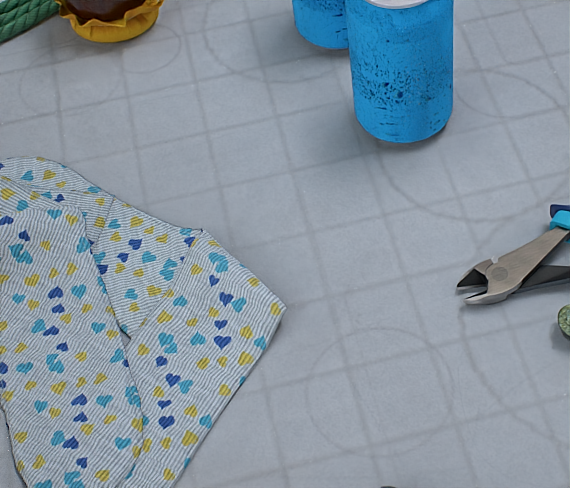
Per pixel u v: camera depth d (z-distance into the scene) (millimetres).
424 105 706
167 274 683
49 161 747
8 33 823
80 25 799
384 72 681
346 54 798
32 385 640
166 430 617
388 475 597
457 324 653
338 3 756
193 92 784
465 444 605
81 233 688
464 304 661
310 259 688
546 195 708
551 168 721
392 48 663
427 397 624
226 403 627
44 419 625
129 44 818
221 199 722
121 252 696
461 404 620
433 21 656
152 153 750
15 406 633
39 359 650
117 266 689
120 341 654
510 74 775
